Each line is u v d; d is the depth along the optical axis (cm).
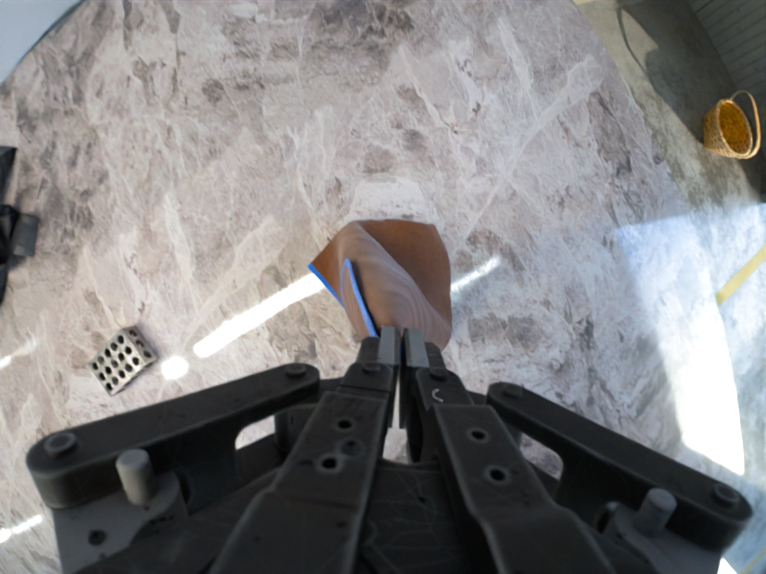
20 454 31.8
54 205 30.1
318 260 32.8
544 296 35.0
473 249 34.1
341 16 31.0
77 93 29.1
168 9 29.2
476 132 33.1
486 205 33.8
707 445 39.1
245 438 34.0
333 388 7.7
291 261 32.9
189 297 32.4
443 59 32.2
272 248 32.6
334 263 32.0
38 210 29.9
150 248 31.6
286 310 33.2
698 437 38.7
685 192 127.4
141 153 30.7
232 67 30.7
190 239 31.9
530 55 32.8
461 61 32.3
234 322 32.9
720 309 133.8
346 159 32.4
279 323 33.3
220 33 30.2
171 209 31.5
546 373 35.8
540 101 33.3
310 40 31.0
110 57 29.1
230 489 5.6
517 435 6.9
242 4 30.0
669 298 36.3
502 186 33.7
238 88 30.9
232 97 31.0
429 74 32.3
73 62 28.6
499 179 33.7
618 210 34.9
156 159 30.9
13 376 31.1
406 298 16.5
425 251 31.1
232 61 30.6
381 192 32.9
